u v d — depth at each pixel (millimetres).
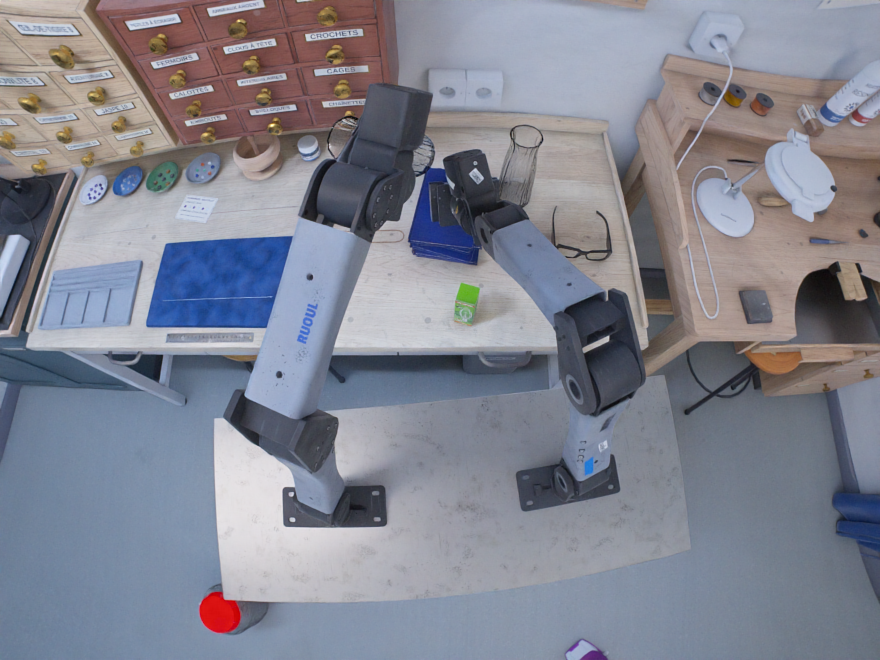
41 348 948
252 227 1034
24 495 1605
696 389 1781
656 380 883
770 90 887
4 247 983
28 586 1485
